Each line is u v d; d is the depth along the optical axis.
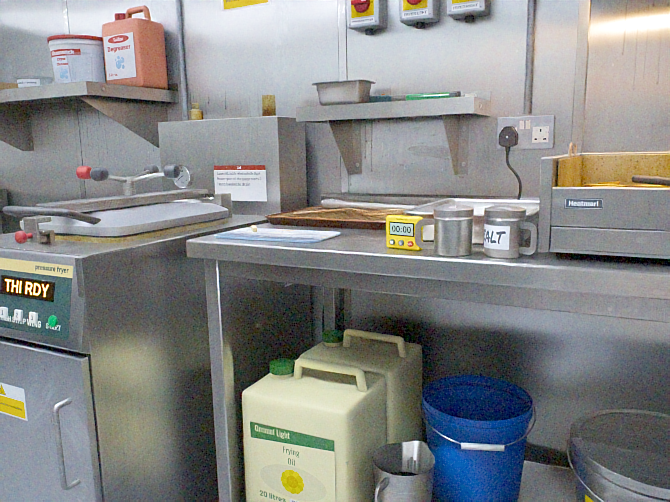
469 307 1.696
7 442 1.294
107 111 1.912
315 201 1.884
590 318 1.543
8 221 2.681
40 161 2.502
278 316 1.742
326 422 1.262
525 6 1.491
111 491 1.207
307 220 1.461
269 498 1.369
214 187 1.821
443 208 1.022
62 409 1.177
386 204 1.587
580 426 1.206
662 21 1.358
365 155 1.773
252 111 1.942
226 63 1.959
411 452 1.396
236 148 1.756
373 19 1.620
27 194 2.582
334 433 1.257
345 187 1.820
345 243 1.194
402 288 1.093
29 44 2.410
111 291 1.173
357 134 1.771
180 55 2.021
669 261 0.944
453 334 1.734
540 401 1.643
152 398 1.295
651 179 1.100
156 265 1.279
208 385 1.467
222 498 1.405
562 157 1.059
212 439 1.496
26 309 1.198
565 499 1.452
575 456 1.142
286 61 1.849
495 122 1.574
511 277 0.959
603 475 1.064
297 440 1.303
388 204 1.585
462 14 1.517
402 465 1.396
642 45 1.384
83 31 2.251
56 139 2.430
